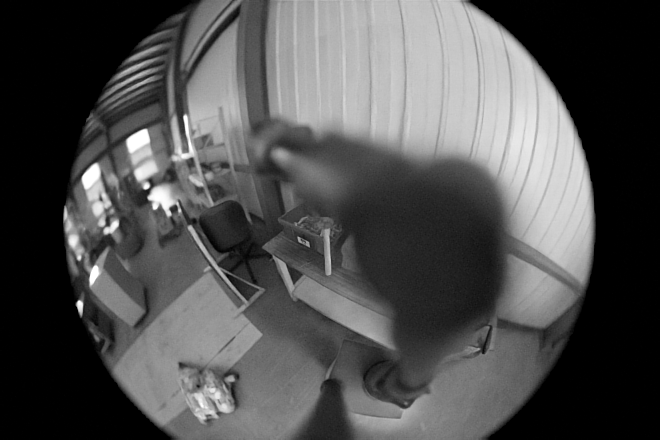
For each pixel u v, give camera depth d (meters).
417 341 0.077
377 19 0.344
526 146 0.326
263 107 1.178
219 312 1.247
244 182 2.246
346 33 0.507
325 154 0.103
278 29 0.590
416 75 0.539
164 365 0.540
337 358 0.450
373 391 0.279
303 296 1.280
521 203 0.502
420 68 0.495
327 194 0.103
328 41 0.595
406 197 0.051
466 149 0.630
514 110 0.268
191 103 2.050
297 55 0.757
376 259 0.075
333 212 0.105
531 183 0.395
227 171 1.835
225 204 1.048
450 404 0.429
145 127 4.046
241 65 0.732
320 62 0.744
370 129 0.901
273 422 0.484
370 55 0.575
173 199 3.849
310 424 0.052
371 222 0.068
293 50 0.721
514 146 0.396
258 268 1.752
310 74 0.841
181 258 1.795
